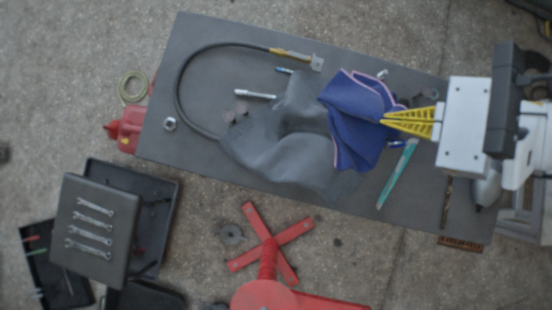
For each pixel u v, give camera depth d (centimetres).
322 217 144.1
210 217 143.9
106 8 147.1
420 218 66.6
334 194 64.5
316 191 62.9
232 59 67.5
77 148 144.7
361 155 61.8
